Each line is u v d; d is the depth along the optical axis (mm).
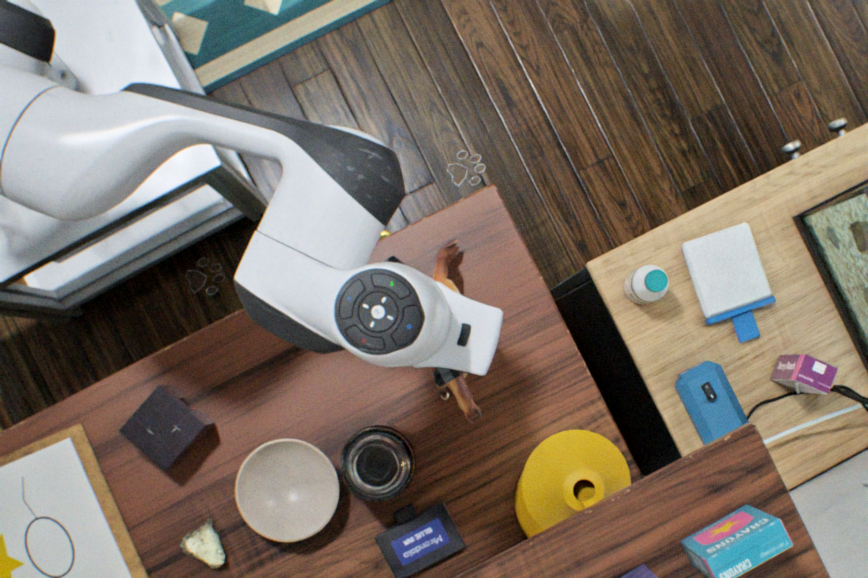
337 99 2338
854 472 1609
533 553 1120
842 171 1679
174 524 1582
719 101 2431
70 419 1564
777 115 2446
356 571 1613
